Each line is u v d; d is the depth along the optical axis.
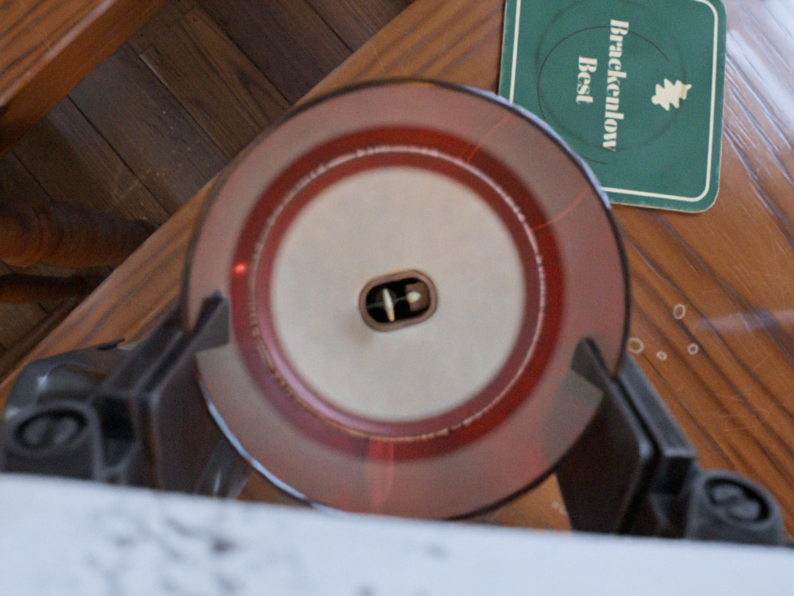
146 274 0.212
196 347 0.092
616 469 0.087
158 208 0.931
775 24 0.222
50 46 0.207
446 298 0.144
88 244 0.507
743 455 0.229
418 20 0.214
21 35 0.206
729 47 0.221
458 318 0.145
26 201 0.431
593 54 0.216
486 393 0.145
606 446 0.092
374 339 0.144
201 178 0.933
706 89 0.219
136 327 0.213
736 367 0.227
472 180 0.143
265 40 0.929
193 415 0.094
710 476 0.077
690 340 0.225
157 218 0.932
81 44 0.215
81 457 0.065
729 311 0.226
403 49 0.214
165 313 0.213
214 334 0.102
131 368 0.079
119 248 0.577
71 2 0.206
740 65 0.222
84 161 0.921
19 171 0.915
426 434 0.144
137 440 0.077
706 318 0.225
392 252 0.143
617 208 0.221
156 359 0.083
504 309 0.145
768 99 0.223
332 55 0.937
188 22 0.921
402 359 0.145
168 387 0.081
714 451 0.228
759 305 0.226
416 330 0.144
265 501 0.218
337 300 0.143
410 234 0.143
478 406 0.145
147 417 0.077
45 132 0.915
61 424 0.072
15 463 0.062
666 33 0.217
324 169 0.140
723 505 0.073
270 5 0.927
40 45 0.206
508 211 0.143
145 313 0.213
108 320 0.212
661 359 0.224
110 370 0.149
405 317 0.188
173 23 0.920
